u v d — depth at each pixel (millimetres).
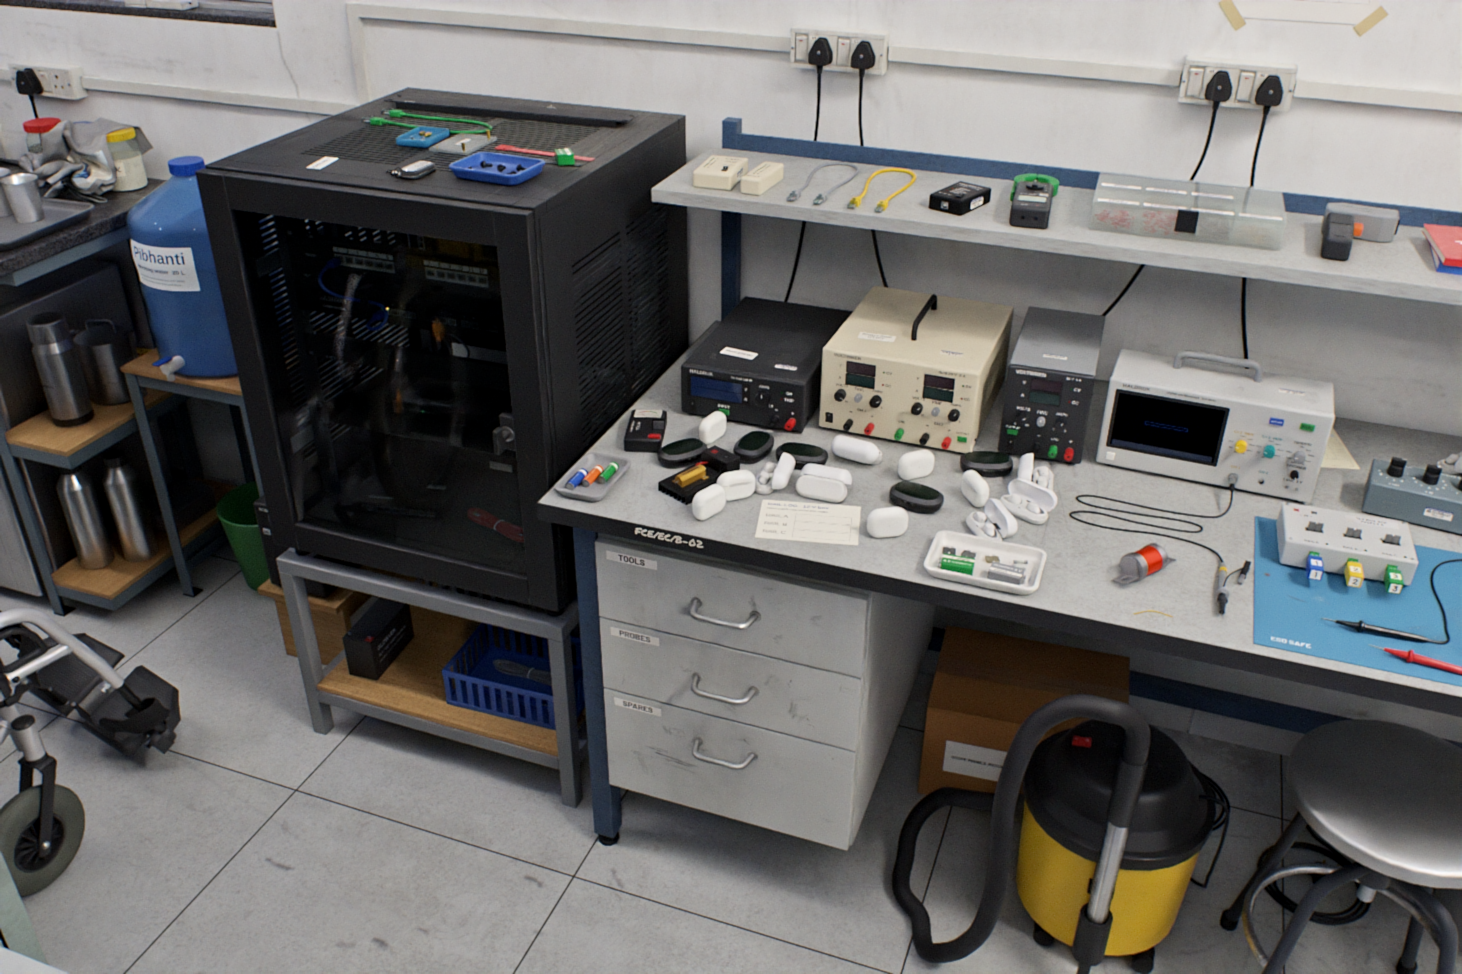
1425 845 1625
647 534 1812
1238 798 2386
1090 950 1903
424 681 2465
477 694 2424
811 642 1849
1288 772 1761
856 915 2138
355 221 1869
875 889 2188
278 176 1909
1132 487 1912
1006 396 1939
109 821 2308
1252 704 2375
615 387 2164
